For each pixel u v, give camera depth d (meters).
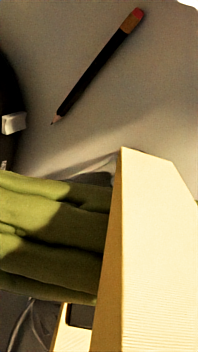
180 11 0.142
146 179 0.061
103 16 0.167
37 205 0.064
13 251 0.061
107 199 0.069
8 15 0.207
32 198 0.066
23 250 0.061
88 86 0.193
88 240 0.062
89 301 0.068
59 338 0.075
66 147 0.225
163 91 0.166
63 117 0.215
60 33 0.188
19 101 0.224
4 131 0.210
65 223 0.063
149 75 0.167
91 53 0.182
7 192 0.065
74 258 0.062
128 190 0.055
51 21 0.188
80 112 0.205
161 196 0.057
